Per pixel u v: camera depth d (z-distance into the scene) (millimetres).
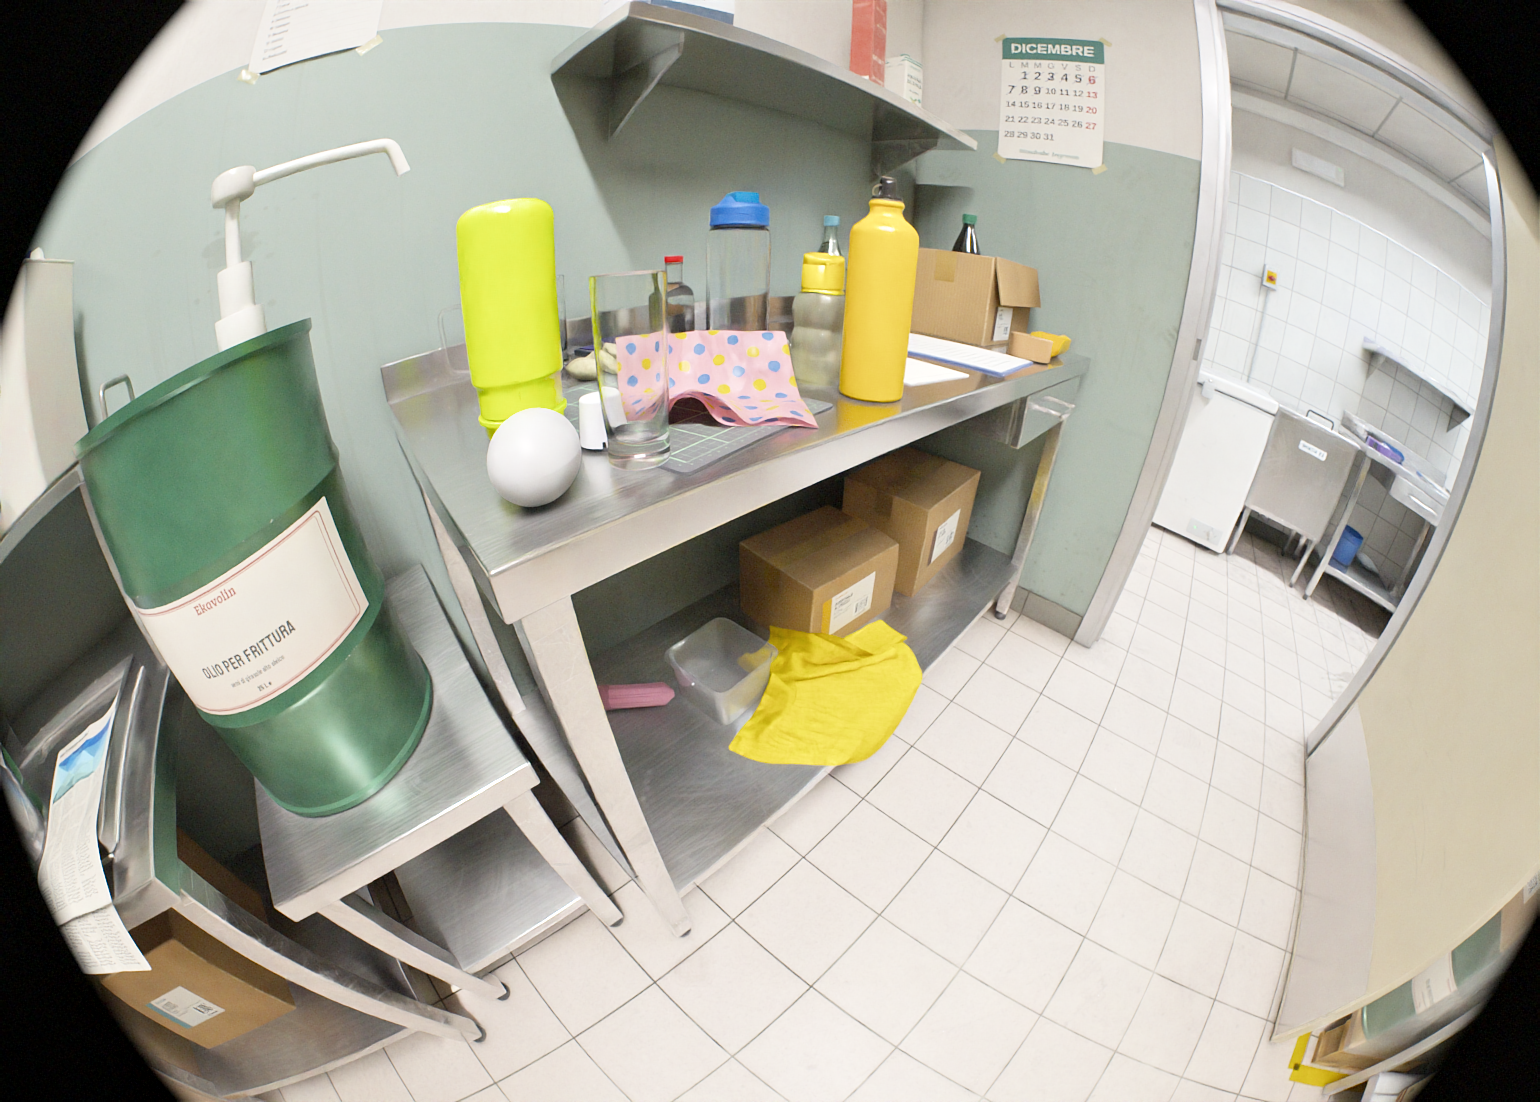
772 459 390
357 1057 274
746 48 492
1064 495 1375
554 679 341
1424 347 1012
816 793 1065
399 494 659
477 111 456
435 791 392
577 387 557
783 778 862
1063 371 944
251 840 501
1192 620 1605
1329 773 800
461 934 540
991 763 1131
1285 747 1045
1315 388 1708
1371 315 1246
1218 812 918
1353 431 1527
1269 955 538
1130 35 596
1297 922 573
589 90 557
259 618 246
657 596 1215
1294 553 2056
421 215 492
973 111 1017
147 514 143
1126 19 568
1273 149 1231
